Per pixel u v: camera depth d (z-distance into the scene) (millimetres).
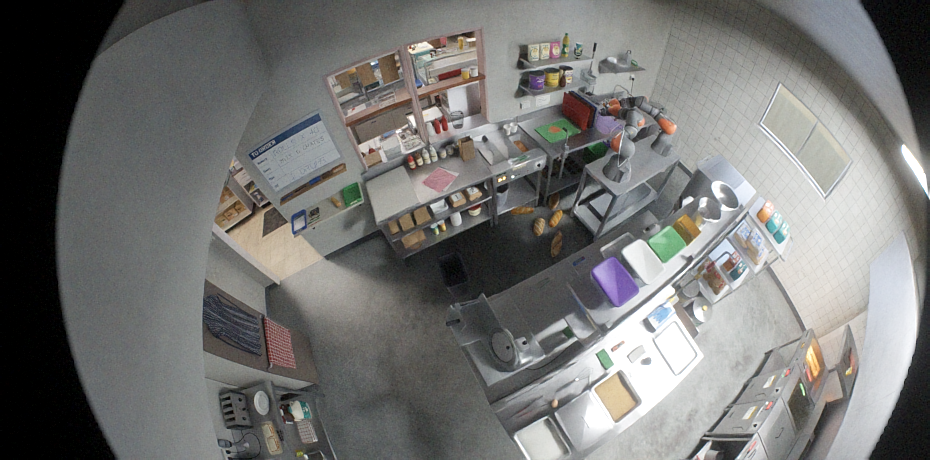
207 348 1043
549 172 2940
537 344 1671
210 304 1212
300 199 2338
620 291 1031
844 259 1278
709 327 2454
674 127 2418
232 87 791
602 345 1515
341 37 1468
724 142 2835
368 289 2944
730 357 2206
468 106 2876
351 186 2548
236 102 836
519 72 2493
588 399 1413
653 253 1111
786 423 969
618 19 2318
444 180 2552
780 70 1464
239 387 1563
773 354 1891
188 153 472
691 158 3546
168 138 359
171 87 332
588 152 3392
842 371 633
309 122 1841
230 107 776
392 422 2157
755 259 1839
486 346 1678
